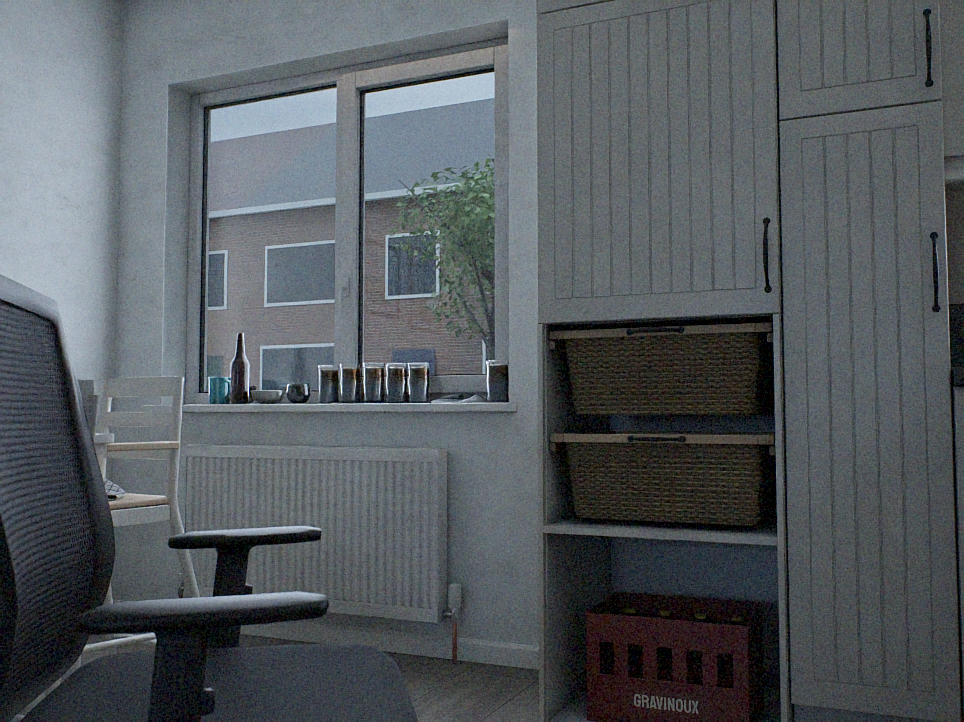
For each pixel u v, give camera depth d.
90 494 1.342
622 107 2.297
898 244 2.035
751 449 2.169
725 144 2.187
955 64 2.196
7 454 1.112
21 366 1.219
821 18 2.129
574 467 2.354
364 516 3.129
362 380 3.393
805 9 2.144
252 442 3.451
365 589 3.111
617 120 2.301
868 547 2.026
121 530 3.694
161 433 3.636
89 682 1.250
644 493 2.277
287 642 3.276
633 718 2.274
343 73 3.530
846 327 2.069
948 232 2.519
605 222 2.299
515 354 3.030
